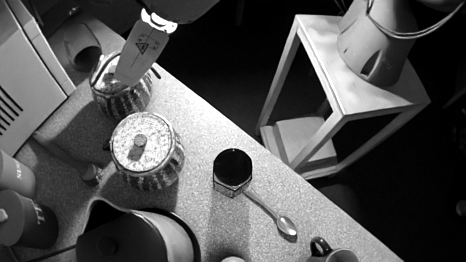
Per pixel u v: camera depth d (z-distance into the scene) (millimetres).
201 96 1665
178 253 320
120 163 406
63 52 637
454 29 2618
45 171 494
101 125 554
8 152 463
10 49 335
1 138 423
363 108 640
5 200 333
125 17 1640
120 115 505
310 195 529
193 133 565
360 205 1451
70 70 611
